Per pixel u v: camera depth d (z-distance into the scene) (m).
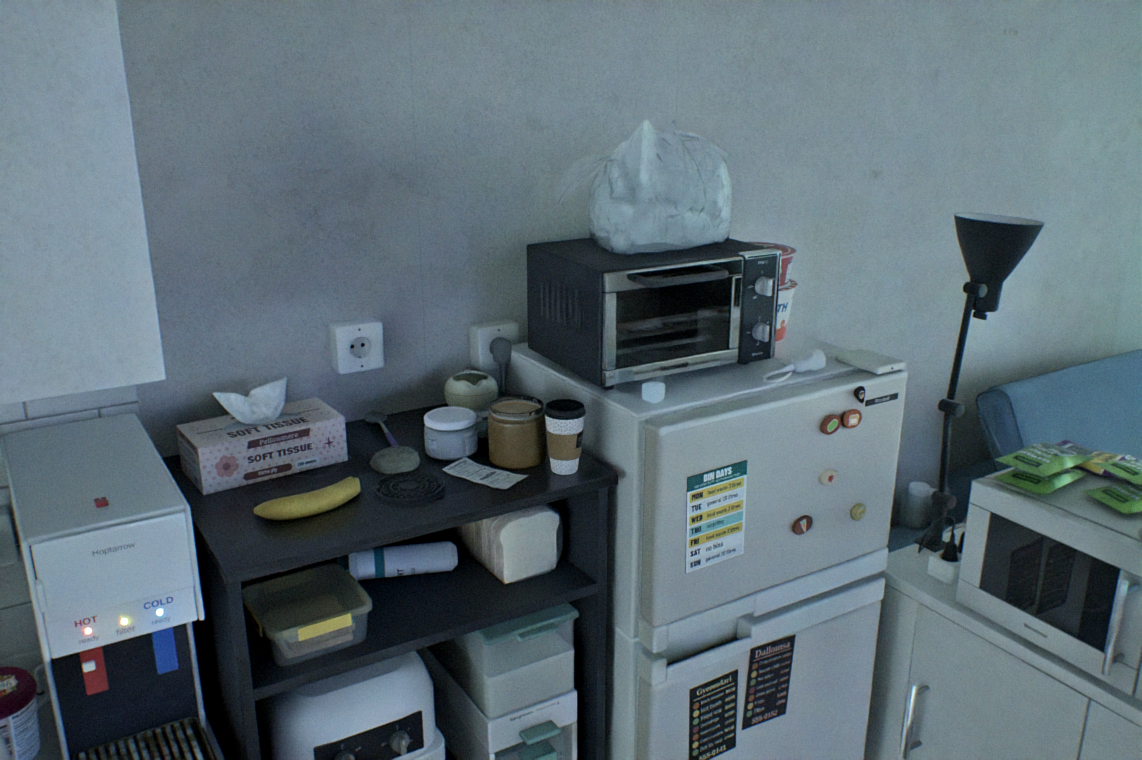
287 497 1.432
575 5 1.824
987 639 1.810
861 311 2.438
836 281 2.365
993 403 2.530
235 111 1.575
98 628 1.262
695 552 1.614
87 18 1.152
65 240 1.204
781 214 2.219
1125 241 2.934
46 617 1.210
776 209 2.207
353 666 1.461
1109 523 1.620
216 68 1.544
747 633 1.756
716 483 1.595
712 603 1.670
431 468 1.611
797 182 2.217
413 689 1.552
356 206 1.718
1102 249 2.885
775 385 1.691
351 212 1.716
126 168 1.216
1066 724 1.702
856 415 1.711
